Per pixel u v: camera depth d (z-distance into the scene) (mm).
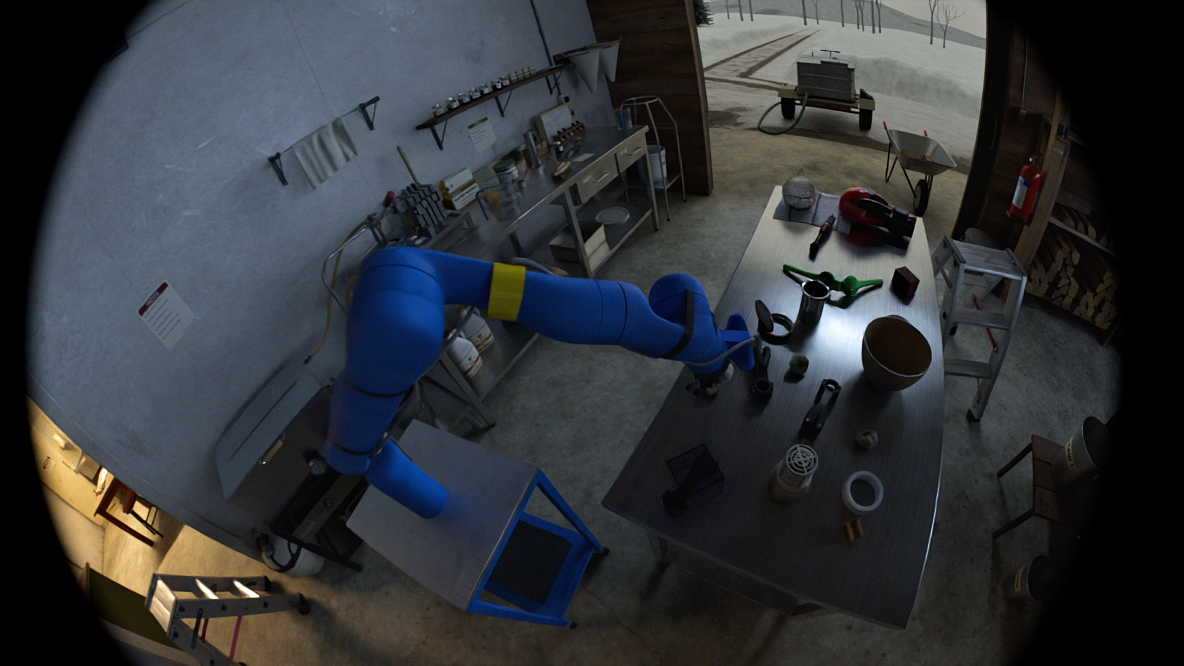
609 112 3020
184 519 1113
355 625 1325
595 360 2161
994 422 1131
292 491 1210
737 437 749
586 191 2028
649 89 2706
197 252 1059
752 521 620
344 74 1315
